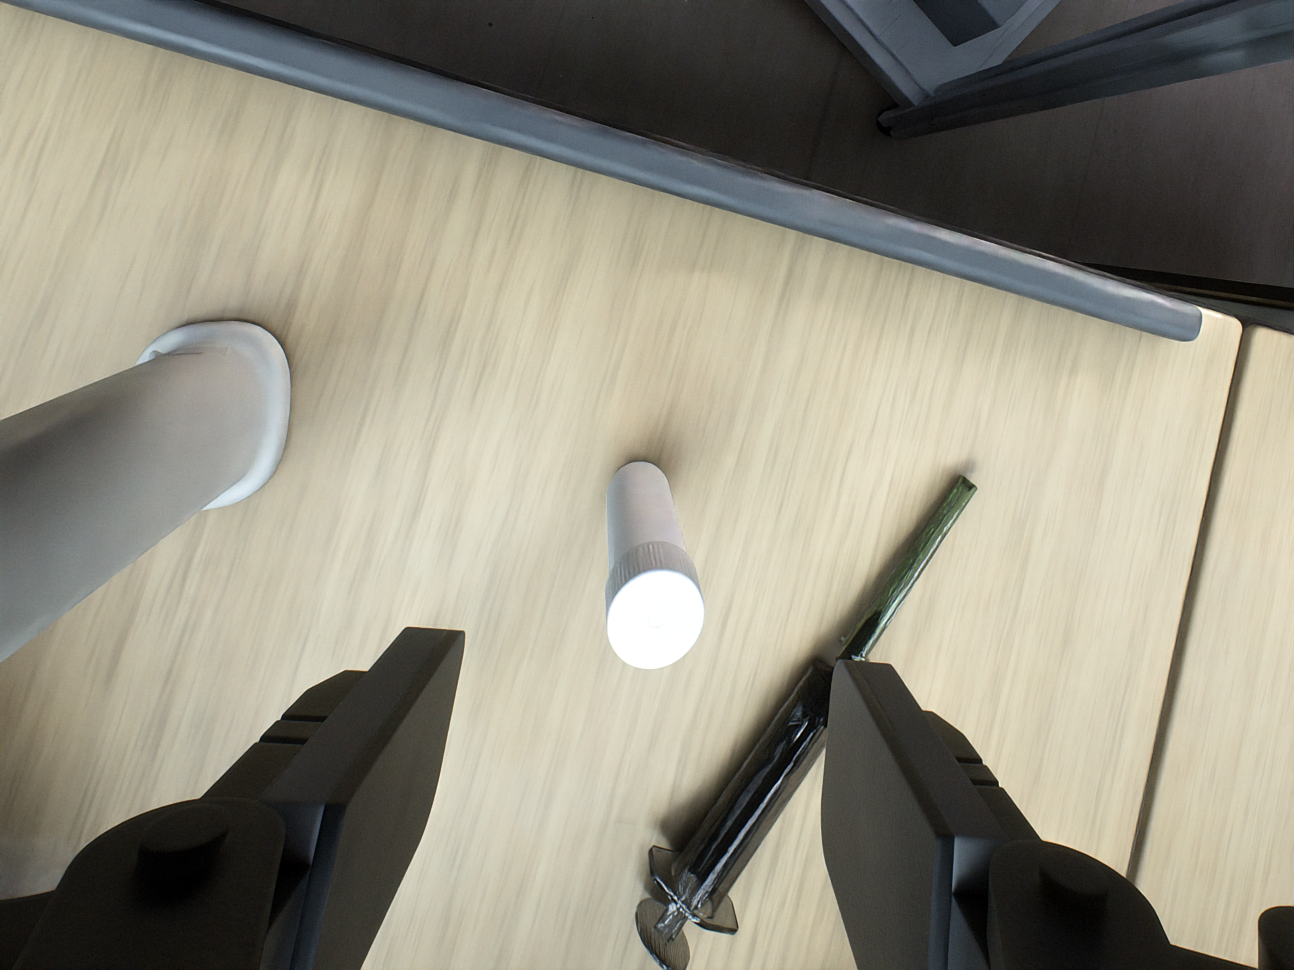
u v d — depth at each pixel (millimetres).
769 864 197
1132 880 225
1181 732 227
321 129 176
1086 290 209
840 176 965
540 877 184
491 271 184
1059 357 220
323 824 57
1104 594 222
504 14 872
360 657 175
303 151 175
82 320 164
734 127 933
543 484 186
